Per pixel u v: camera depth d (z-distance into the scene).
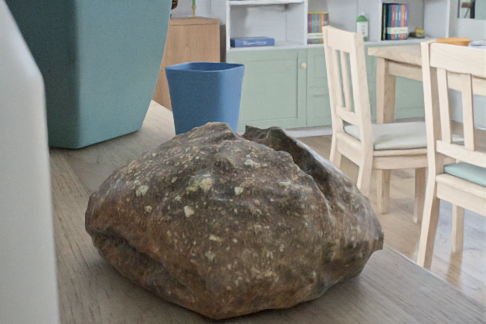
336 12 5.487
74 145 0.846
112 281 0.493
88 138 0.857
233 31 5.263
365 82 2.921
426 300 0.460
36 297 0.119
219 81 0.702
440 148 2.592
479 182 2.495
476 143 5.074
